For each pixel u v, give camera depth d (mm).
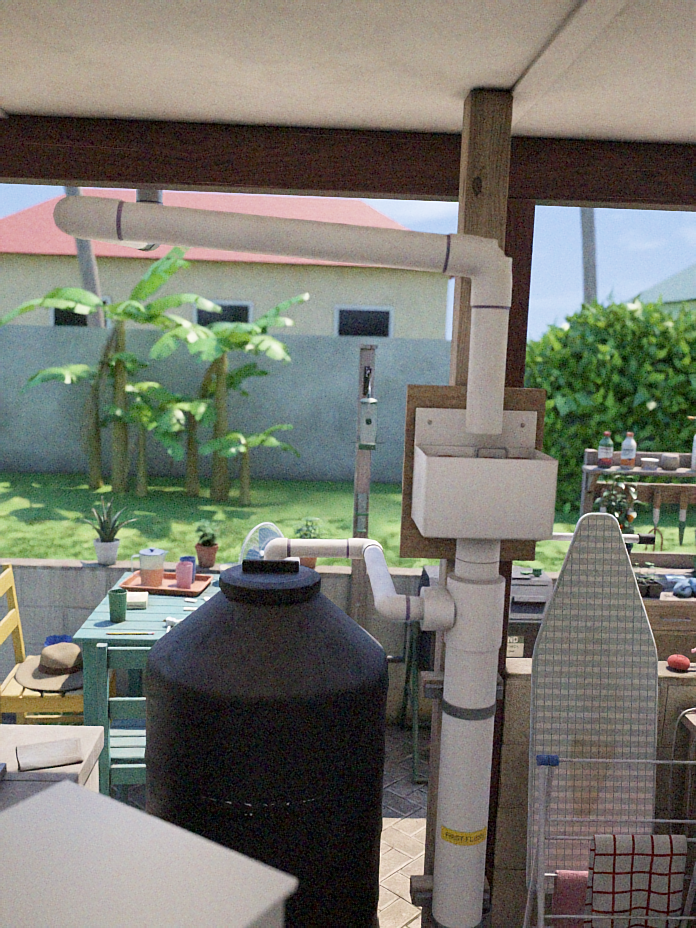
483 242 1702
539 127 2093
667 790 2442
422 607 1797
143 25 1496
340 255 1701
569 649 2304
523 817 2441
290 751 1909
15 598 3670
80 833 1153
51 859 1094
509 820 2441
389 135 2179
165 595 3681
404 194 2208
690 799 2375
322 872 1985
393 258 1701
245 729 1889
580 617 2306
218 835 1939
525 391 1869
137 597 3522
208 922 987
